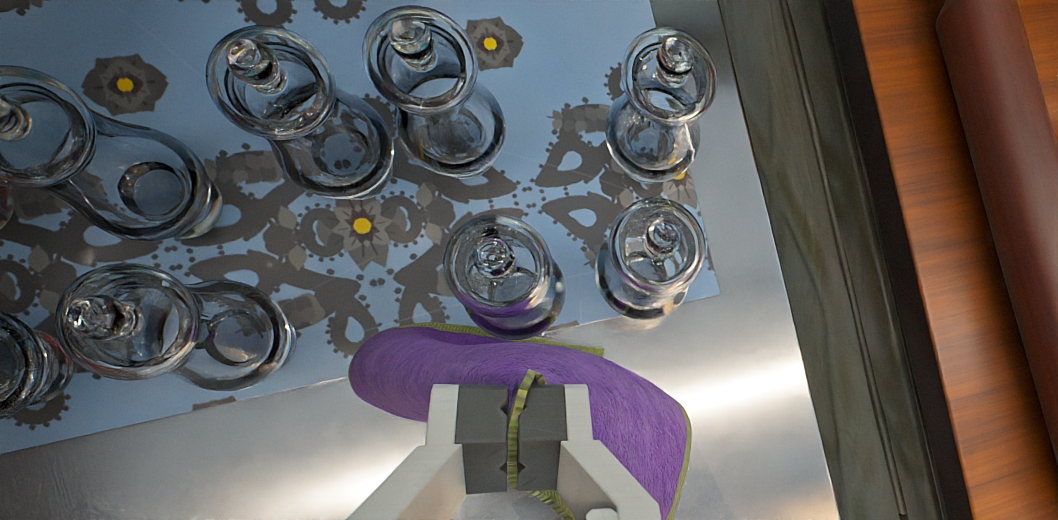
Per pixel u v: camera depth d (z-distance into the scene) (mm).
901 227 388
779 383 372
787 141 546
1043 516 404
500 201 335
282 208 311
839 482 622
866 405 527
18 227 286
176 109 301
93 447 293
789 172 563
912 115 385
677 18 360
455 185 330
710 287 362
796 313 629
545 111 341
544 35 341
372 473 320
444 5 330
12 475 285
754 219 370
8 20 286
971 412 392
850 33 388
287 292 311
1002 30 349
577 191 345
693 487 359
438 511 121
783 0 501
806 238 556
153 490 298
